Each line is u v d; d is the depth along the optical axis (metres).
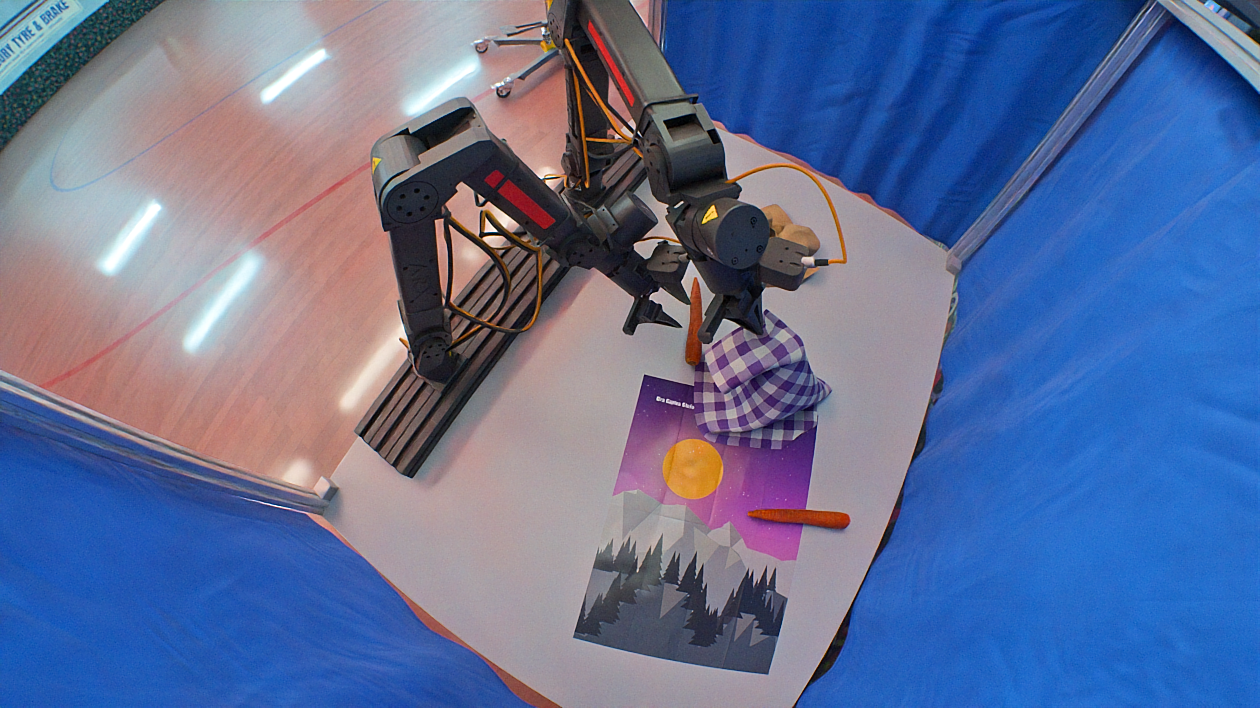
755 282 0.523
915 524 0.562
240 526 0.404
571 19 0.442
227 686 0.193
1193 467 0.151
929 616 0.395
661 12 0.751
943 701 0.293
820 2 0.587
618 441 0.695
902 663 0.399
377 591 0.554
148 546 0.238
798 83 0.762
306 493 0.599
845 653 0.533
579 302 0.790
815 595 0.588
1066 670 0.185
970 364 0.637
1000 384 0.499
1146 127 0.270
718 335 0.761
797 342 0.551
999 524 0.371
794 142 0.903
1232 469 0.117
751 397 0.639
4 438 0.152
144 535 0.243
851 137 0.800
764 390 0.605
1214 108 0.160
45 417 0.189
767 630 0.572
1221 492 0.120
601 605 0.598
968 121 0.590
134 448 0.287
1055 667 0.196
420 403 0.681
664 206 0.874
